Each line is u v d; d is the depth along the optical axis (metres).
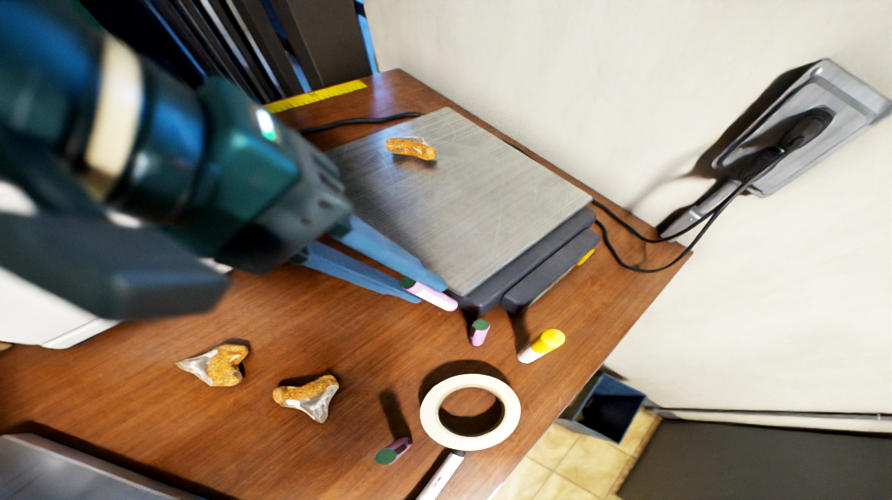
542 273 0.300
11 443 0.185
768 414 0.740
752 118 0.281
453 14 0.330
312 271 0.286
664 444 1.087
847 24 0.212
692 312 0.567
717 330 0.577
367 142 0.281
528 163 0.327
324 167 0.107
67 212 0.053
